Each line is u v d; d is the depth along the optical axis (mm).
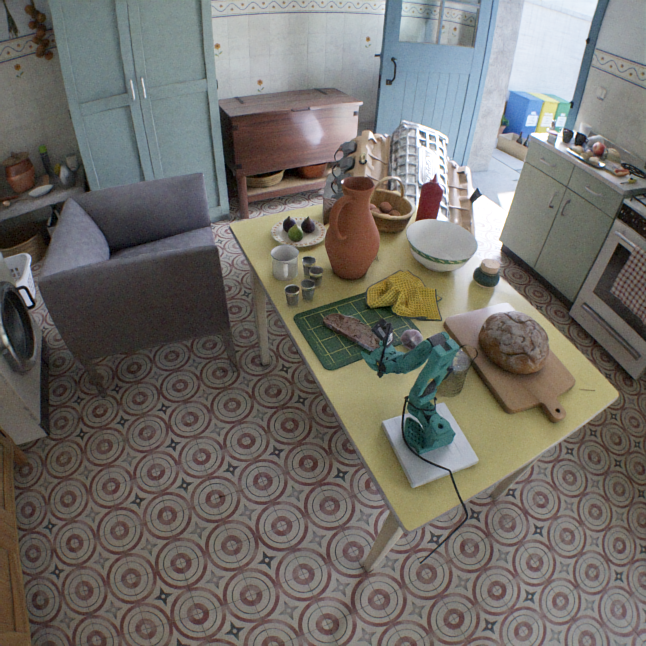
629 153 1982
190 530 1418
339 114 2681
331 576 1319
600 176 1793
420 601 1248
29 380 1577
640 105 1802
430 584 1291
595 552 1311
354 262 1183
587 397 961
